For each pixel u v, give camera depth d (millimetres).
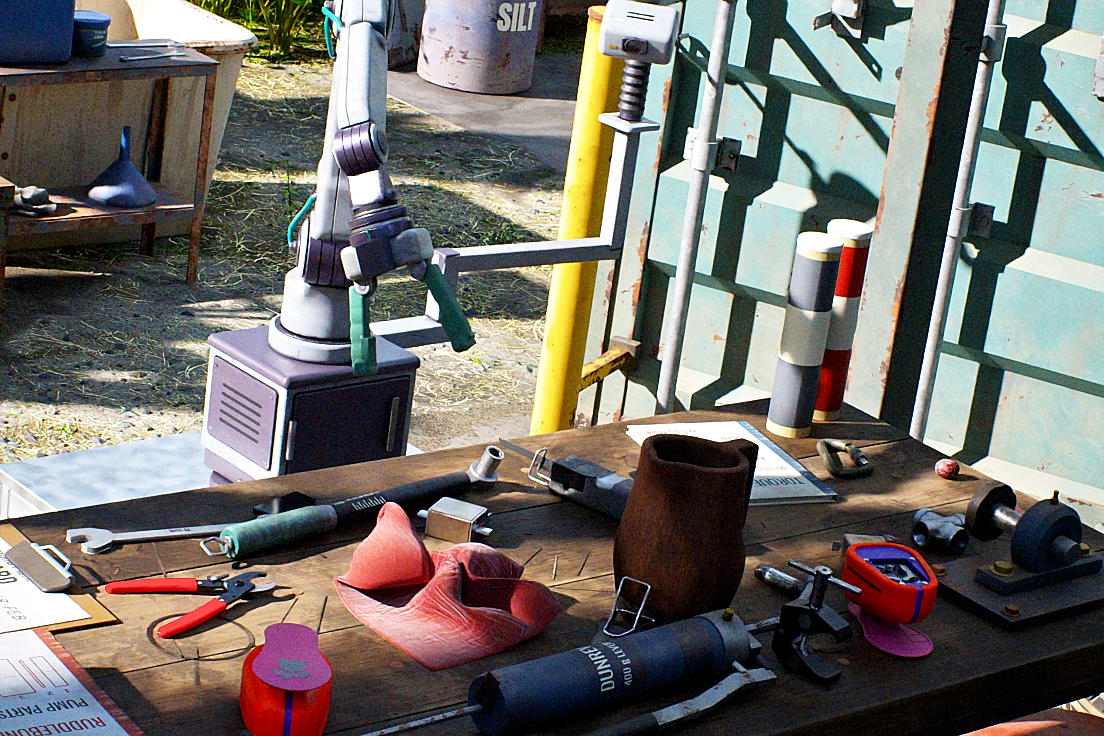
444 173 7300
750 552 2863
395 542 2613
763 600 2749
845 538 2863
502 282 6471
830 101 4955
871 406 4055
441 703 2434
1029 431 4936
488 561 2625
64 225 5881
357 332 2807
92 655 2427
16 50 5717
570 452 3069
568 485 2924
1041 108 4746
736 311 5147
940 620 2761
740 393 5169
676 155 5126
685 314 5095
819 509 3007
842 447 3183
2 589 2516
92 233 6298
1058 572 2857
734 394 5171
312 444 3150
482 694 2362
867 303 4040
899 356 4028
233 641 2495
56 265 6142
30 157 6096
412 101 7984
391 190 2783
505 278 6504
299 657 2324
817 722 2504
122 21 6756
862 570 2691
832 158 4985
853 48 4879
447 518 2775
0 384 5395
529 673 2386
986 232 4833
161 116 6196
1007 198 4850
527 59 8230
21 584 2532
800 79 4940
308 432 3139
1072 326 4816
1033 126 4761
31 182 6128
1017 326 4863
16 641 2346
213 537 2654
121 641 2462
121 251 6301
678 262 5072
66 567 2550
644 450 2614
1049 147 4766
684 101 5092
